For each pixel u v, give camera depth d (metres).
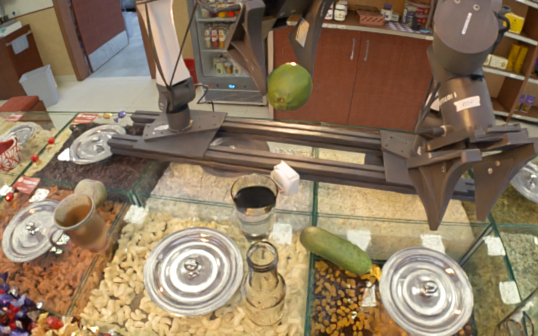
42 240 0.551
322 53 1.867
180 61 0.618
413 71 1.834
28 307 0.409
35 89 2.658
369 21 1.705
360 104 2.081
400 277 0.496
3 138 0.856
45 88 2.720
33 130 0.874
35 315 0.392
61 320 0.374
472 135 0.229
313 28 0.343
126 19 4.338
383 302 0.452
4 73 2.781
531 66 2.055
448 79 0.266
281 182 0.613
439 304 0.447
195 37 2.204
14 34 2.598
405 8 1.709
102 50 3.596
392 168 0.634
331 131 0.750
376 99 2.031
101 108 2.748
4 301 0.360
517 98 2.305
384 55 1.800
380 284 0.478
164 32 0.560
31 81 2.581
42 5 2.623
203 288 0.492
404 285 0.483
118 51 3.997
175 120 0.704
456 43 0.204
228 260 0.534
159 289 0.481
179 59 0.558
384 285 0.477
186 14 2.643
